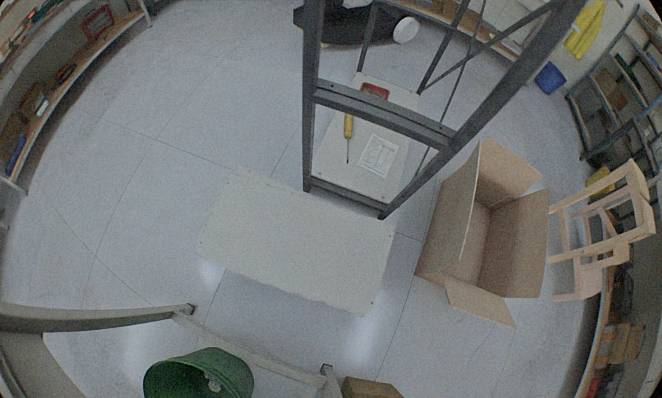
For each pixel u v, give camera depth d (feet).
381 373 2.069
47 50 1.902
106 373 1.552
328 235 2.251
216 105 3.097
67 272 1.942
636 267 1.720
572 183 3.369
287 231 2.230
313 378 1.621
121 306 1.990
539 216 1.883
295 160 2.867
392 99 2.905
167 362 1.365
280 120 3.066
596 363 1.283
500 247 2.332
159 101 3.085
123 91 3.162
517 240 2.073
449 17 4.066
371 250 2.233
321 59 3.612
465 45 4.545
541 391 1.810
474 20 4.044
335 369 2.065
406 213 2.748
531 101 4.131
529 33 4.003
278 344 2.120
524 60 0.577
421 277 2.453
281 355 2.078
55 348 1.353
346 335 2.213
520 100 4.024
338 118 2.698
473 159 2.063
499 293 1.971
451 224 2.146
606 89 2.753
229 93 3.195
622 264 1.948
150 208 2.479
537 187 3.150
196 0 4.643
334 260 2.172
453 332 2.267
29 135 1.959
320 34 0.922
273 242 2.181
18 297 1.323
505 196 2.458
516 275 1.860
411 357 2.148
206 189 2.639
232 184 2.347
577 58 3.258
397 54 3.897
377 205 2.407
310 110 1.406
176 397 1.399
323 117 3.138
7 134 1.364
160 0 4.193
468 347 2.195
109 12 2.889
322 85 1.291
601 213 2.192
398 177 2.488
